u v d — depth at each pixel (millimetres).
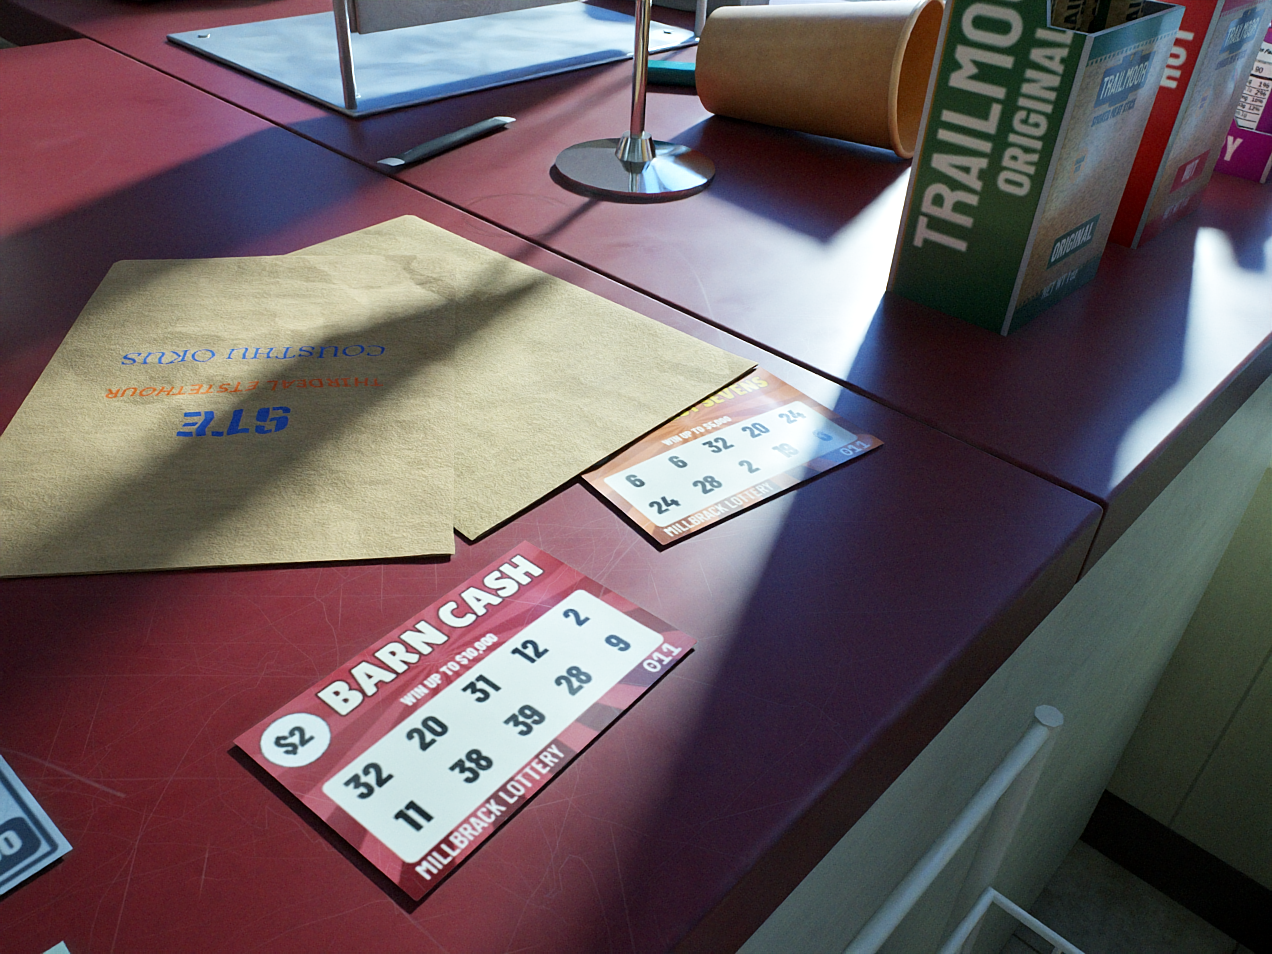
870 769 261
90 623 272
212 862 218
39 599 279
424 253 469
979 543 318
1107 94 395
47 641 266
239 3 859
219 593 284
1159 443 371
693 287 457
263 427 347
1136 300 468
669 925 211
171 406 356
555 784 238
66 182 521
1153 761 1195
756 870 226
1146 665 882
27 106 616
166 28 781
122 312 408
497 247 482
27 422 344
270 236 480
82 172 533
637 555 306
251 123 610
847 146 629
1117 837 1272
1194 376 412
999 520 328
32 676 257
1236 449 683
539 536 311
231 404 358
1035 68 380
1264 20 506
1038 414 383
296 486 323
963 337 430
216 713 250
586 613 284
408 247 473
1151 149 493
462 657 267
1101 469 355
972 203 419
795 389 387
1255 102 601
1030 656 465
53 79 662
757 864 226
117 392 362
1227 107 525
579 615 283
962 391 394
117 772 235
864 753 251
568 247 486
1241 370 422
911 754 287
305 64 704
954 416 379
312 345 393
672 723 254
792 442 358
